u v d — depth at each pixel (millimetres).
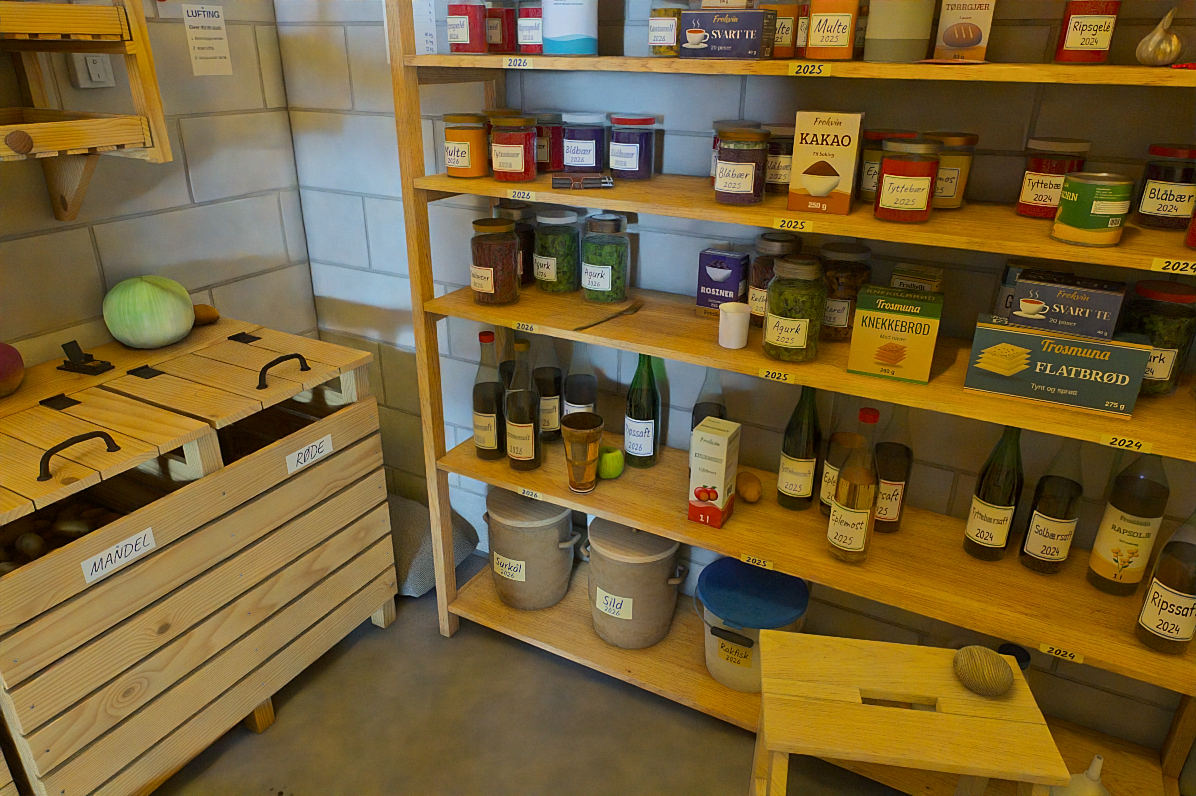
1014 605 1351
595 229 1595
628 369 1858
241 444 2067
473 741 1701
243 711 1637
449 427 2207
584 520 2088
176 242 1882
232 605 1556
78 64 1591
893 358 1275
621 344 1451
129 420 1422
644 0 1543
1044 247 1075
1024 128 1319
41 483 1218
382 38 1863
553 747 1689
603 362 1885
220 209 1966
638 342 1440
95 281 1735
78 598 1280
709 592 1678
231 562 1533
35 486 1209
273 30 1997
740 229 1611
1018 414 1173
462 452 1836
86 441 1346
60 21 1233
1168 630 1221
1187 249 1059
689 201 1348
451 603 1964
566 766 1645
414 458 2320
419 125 1535
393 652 1947
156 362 1679
